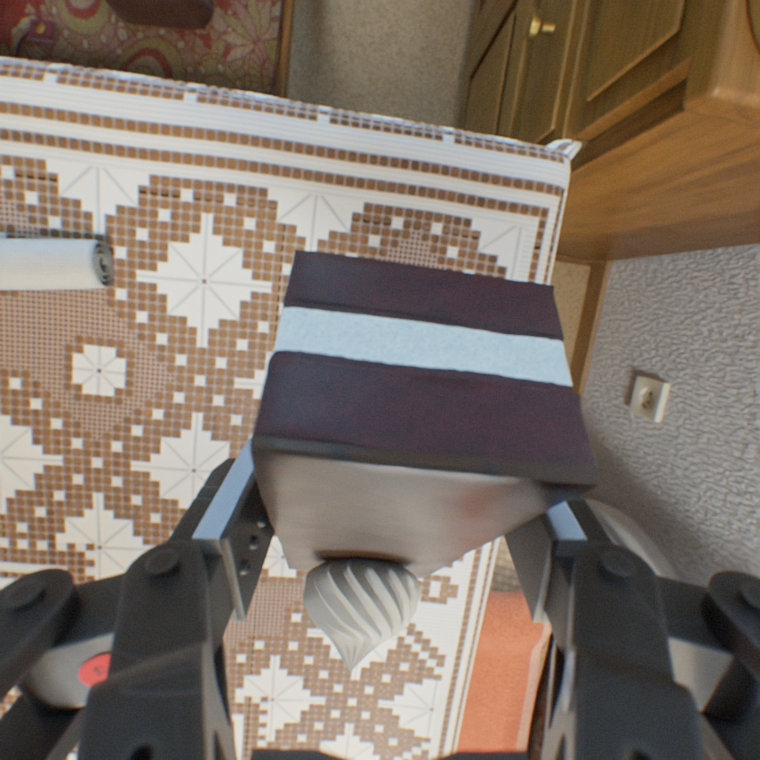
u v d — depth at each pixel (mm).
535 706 726
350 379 64
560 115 437
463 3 930
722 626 60
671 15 277
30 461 307
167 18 466
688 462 731
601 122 365
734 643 58
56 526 318
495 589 634
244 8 490
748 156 338
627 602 61
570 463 61
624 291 952
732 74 232
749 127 292
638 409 854
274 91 544
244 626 350
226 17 489
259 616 349
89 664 62
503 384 68
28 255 254
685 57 268
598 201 521
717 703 62
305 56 926
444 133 284
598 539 79
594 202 528
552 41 464
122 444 310
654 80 296
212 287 293
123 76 263
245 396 311
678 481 748
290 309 70
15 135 264
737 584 63
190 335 299
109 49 488
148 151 270
